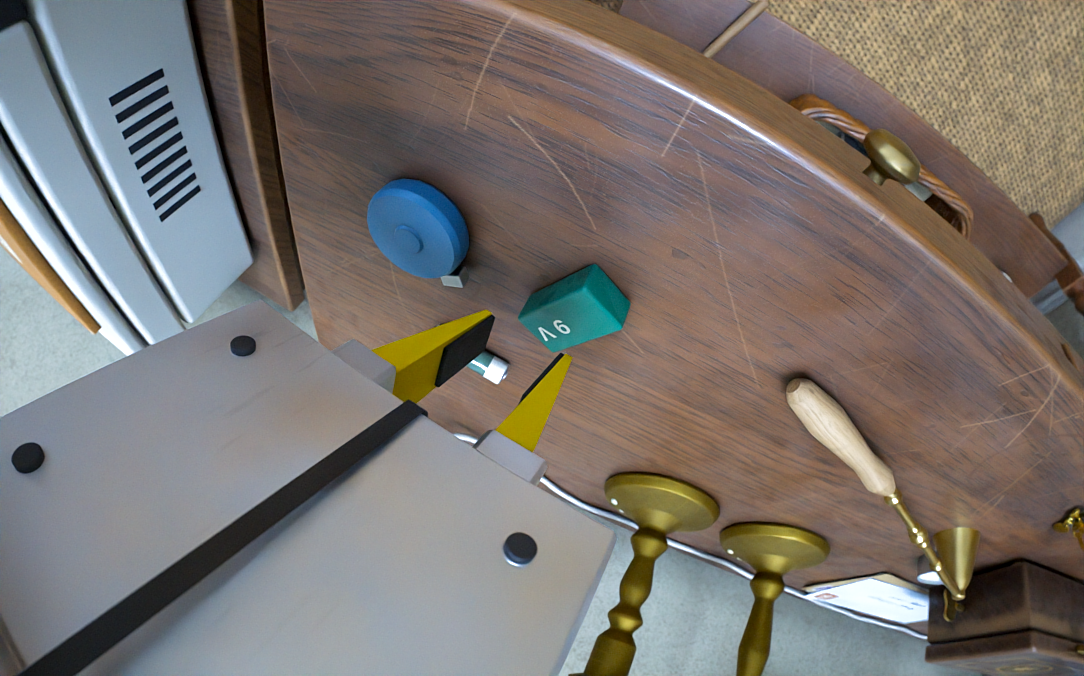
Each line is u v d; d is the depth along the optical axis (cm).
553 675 5.8
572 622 6.6
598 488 36.6
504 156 16.6
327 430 8.3
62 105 15.3
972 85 53.2
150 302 27.8
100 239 21.4
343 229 24.0
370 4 13.4
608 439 29.6
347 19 14.2
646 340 21.1
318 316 33.7
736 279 16.5
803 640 41.1
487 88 14.7
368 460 8.1
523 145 15.9
